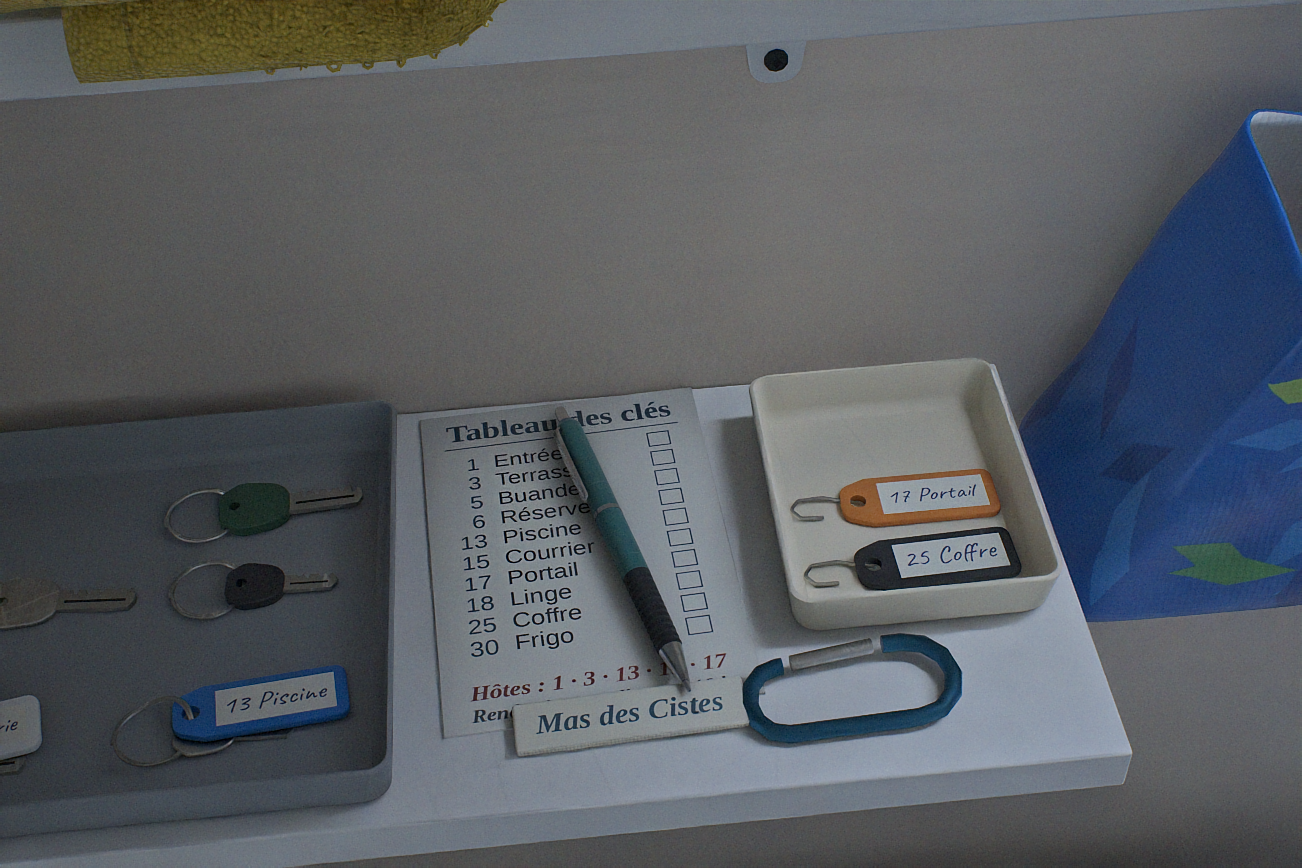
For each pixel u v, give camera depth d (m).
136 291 0.610
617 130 0.582
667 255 0.622
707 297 0.638
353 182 0.586
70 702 0.562
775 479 0.623
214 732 0.545
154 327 0.622
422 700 0.564
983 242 0.632
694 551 0.606
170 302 0.615
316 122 0.568
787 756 0.545
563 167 0.591
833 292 0.642
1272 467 0.580
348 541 0.610
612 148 0.587
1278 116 0.573
